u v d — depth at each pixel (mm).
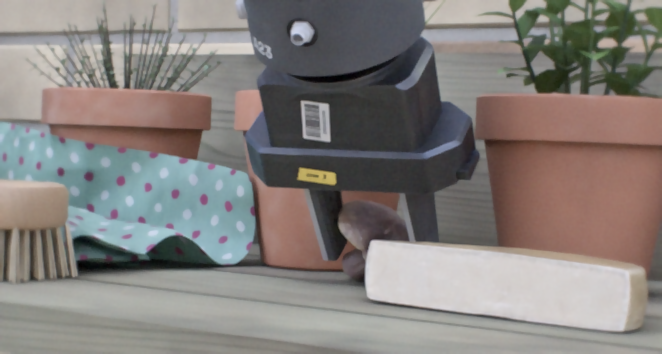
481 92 956
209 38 1128
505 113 760
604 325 622
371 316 647
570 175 748
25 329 638
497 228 794
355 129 734
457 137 736
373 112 725
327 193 788
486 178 954
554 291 638
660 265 884
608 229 754
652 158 755
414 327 614
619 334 618
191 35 1139
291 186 766
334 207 799
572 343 583
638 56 891
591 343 585
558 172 750
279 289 749
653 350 571
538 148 753
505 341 581
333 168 750
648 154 753
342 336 577
